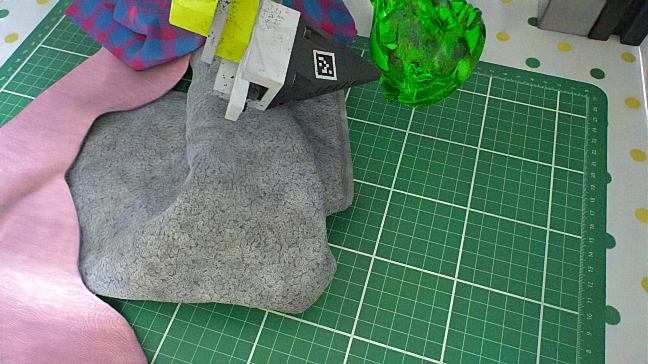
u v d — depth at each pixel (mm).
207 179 258
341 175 309
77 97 363
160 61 370
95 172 310
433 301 293
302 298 262
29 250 292
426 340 281
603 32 401
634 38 399
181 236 249
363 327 285
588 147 350
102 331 282
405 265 305
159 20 372
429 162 344
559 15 400
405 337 282
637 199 331
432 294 295
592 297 294
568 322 286
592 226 318
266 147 290
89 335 281
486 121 363
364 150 350
